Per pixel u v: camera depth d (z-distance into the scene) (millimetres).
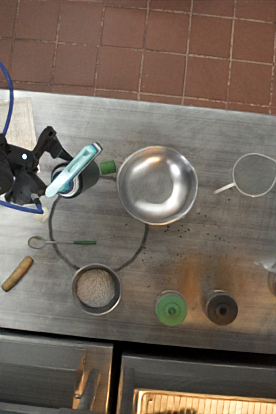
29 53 2479
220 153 1588
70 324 1574
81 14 2486
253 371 1552
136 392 1485
